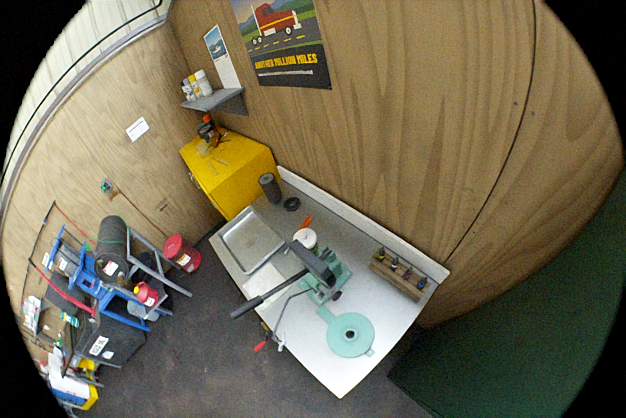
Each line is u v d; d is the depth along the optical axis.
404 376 0.795
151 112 1.211
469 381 0.286
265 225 1.071
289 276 0.873
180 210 1.952
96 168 1.000
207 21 0.576
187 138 1.628
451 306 0.798
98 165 1.008
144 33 0.656
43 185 0.486
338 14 0.300
